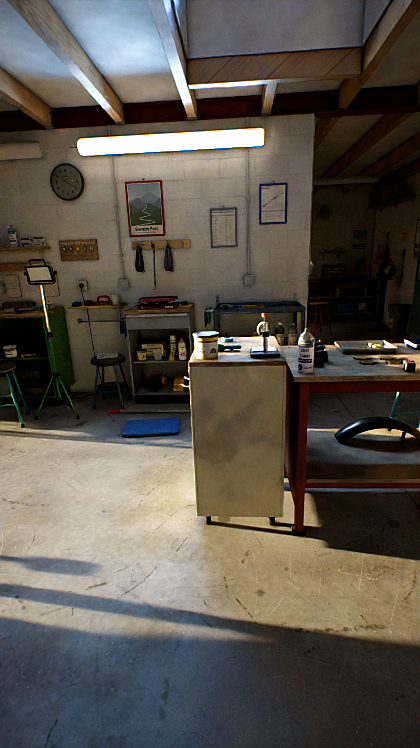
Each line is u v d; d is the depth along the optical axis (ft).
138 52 8.183
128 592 5.231
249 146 10.886
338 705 3.834
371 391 5.464
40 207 11.764
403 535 6.096
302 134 10.793
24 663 4.349
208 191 11.358
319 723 3.693
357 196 24.721
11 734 3.695
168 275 12.127
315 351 6.066
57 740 3.635
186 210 11.545
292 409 6.407
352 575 5.375
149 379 12.728
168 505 7.053
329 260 25.944
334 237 25.509
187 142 10.636
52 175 11.389
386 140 15.308
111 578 5.473
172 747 3.552
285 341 11.899
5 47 7.814
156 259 12.008
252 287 12.082
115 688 4.060
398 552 5.756
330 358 6.257
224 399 5.689
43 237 11.790
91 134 11.105
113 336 12.806
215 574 5.476
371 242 25.464
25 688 4.091
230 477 6.062
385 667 4.169
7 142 11.295
